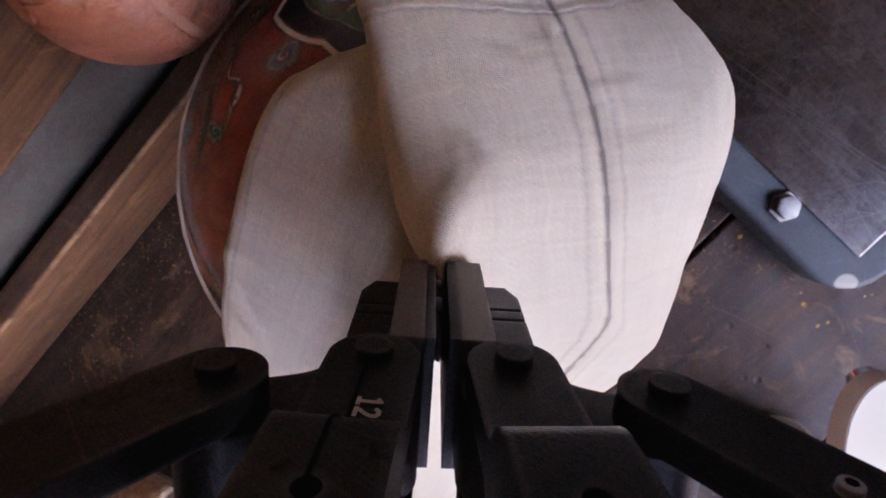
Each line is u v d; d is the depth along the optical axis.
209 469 0.063
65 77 0.242
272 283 0.158
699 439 0.060
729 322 0.360
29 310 0.354
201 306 0.404
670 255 0.149
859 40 0.304
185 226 0.188
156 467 0.056
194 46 0.173
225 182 0.163
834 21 0.304
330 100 0.138
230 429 0.063
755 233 0.343
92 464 0.051
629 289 0.142
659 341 0.367
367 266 0.145
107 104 0.307
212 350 0.068
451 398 0.083
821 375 0.356
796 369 0.358
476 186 0.117
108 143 0.334
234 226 0.159
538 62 0.135
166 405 0.059
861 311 0.350
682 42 0.145
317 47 0.153
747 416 0.065
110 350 0.417
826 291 0.351
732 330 0.361
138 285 0.409
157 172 0.353
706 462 0.059
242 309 0.167
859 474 0.056
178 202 0.189
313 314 0.157
